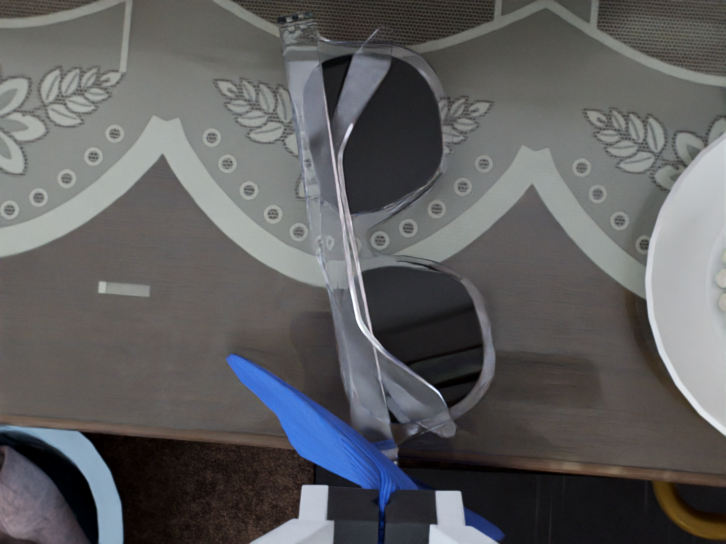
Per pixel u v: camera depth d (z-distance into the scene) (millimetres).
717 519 559
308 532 274
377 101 494
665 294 476
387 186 495
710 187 481
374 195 495
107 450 1232
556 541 1209
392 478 300
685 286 483
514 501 1212
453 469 1215
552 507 1211
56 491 1063
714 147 474
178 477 1230
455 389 486
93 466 982
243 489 1228
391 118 495
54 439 984
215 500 1228
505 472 1214
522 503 1212
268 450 1230
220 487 1229
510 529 1211
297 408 350
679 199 475
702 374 477
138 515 1228
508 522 1211
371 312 492
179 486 1229
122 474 1231
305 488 292
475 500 1212
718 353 485
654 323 471
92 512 1225
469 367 487
